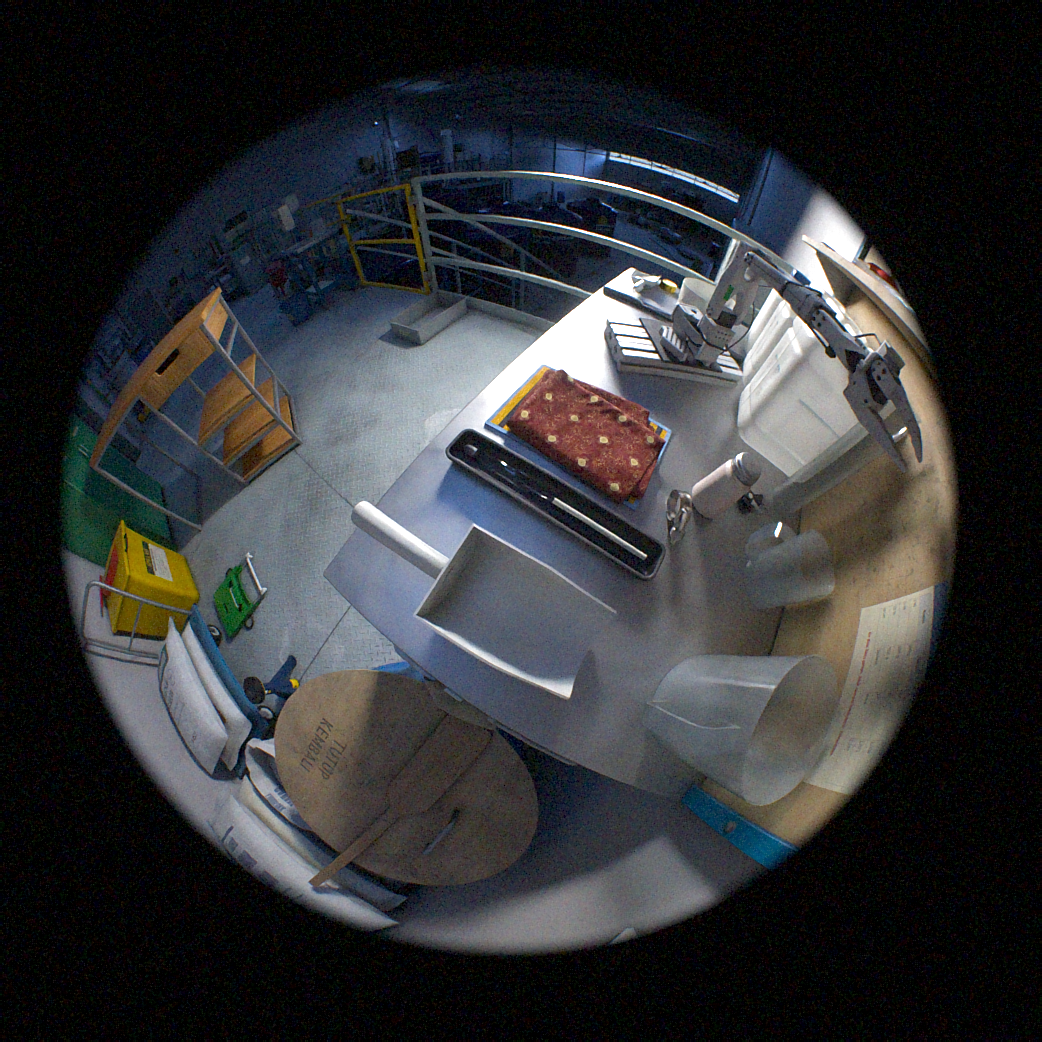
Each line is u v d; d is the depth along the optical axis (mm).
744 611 305
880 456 173
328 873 212
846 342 110
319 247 1734
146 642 646
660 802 265
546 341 488
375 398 1535
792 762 120
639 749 248
